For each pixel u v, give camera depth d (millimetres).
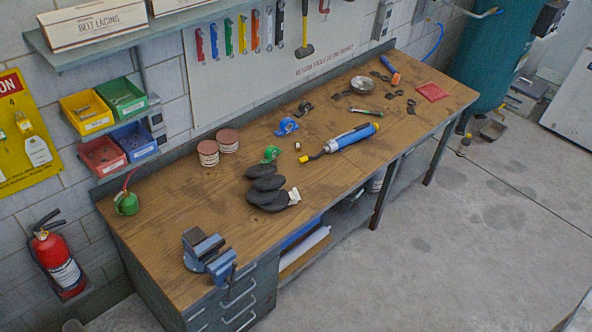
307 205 2006
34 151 1576
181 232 1858
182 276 1716
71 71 1534
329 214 2842
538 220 3186
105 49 1317
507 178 3466
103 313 2493
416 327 2559
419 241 2986
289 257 2526
